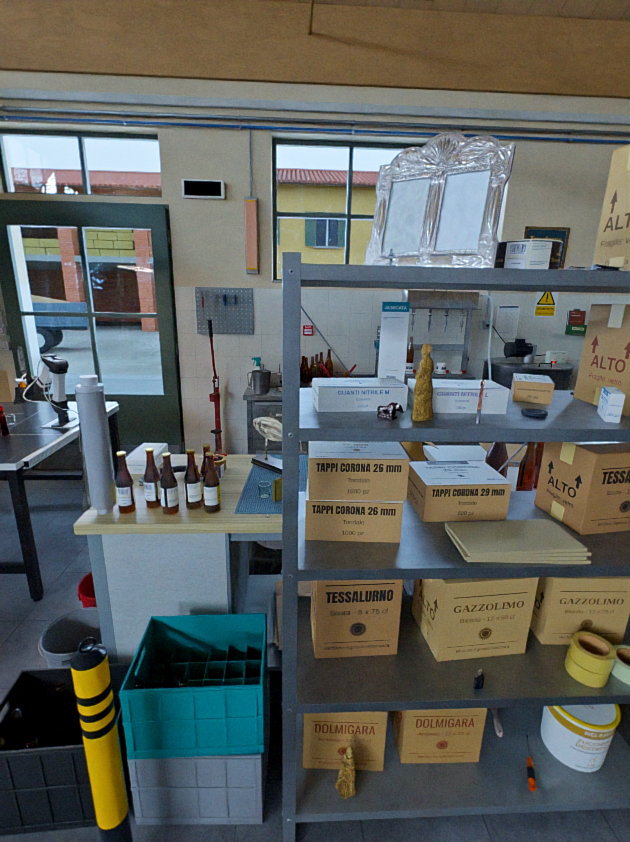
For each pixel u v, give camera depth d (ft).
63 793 4.255
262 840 4.334
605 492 3.911
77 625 6.338
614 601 4.364
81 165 11.686
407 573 3.459
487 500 4.172
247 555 7.263
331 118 11.253
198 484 5.159
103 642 5.402
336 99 11.141
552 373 11.027
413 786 4.422
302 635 4.560
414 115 11.258
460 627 4.177
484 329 12.972
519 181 11.889
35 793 4.219
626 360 3.589
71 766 4.172
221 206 11.701
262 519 5.026
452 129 11.459
